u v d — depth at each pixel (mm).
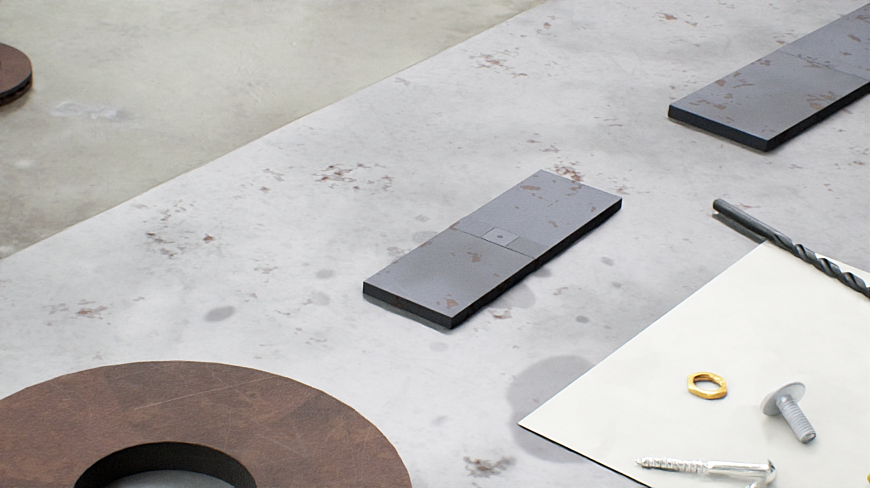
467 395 555
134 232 636
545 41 830
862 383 576
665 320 604
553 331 594
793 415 543
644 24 859
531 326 596
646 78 798
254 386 533
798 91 781
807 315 613
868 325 610
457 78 783
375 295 605
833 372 581
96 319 581
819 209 690
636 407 554
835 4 903
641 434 541
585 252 646
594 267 636
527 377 567
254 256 626
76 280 603
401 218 660
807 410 559
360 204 668
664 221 672
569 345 586
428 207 669
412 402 550
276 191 673
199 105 2898
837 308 619
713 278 634
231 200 664
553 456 528
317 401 528
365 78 3045
